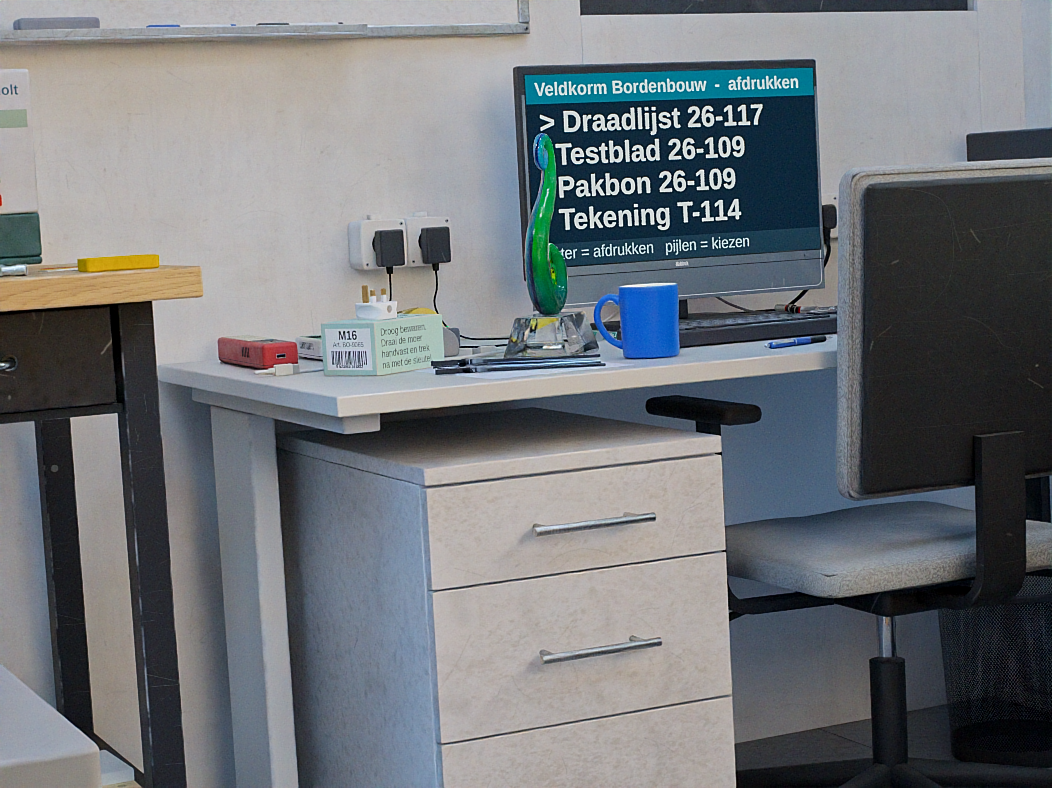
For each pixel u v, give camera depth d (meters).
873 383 2.704
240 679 3.096
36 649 3.150
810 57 3.664
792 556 2.883
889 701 3.051
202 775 3.273
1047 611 3.384
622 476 2.707
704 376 2.721
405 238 3.303
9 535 3.122
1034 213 2.774
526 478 2.649
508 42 3.417
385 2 3.310
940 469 2.770
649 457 2.722
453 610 2.617
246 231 3.249
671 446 2.735
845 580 2.780
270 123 3.254
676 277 3.380
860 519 3.154
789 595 2.994
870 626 3.794
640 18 3.517
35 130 3.101
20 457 3.122
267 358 2.950
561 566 2.678
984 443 2.771
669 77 3.351
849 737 3.687
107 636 3.195
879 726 3.060
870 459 2.720
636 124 3.331
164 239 3.194
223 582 3.129
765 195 3.441
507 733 2.668
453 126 3.385
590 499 2.689
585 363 2.773
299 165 3.279
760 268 3.446
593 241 3.312
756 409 2.833
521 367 2.725
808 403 3.515
